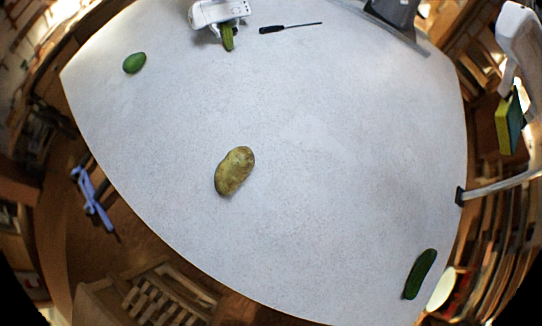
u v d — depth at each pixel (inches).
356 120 16.35
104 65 18.21
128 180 12.63
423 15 101.99
